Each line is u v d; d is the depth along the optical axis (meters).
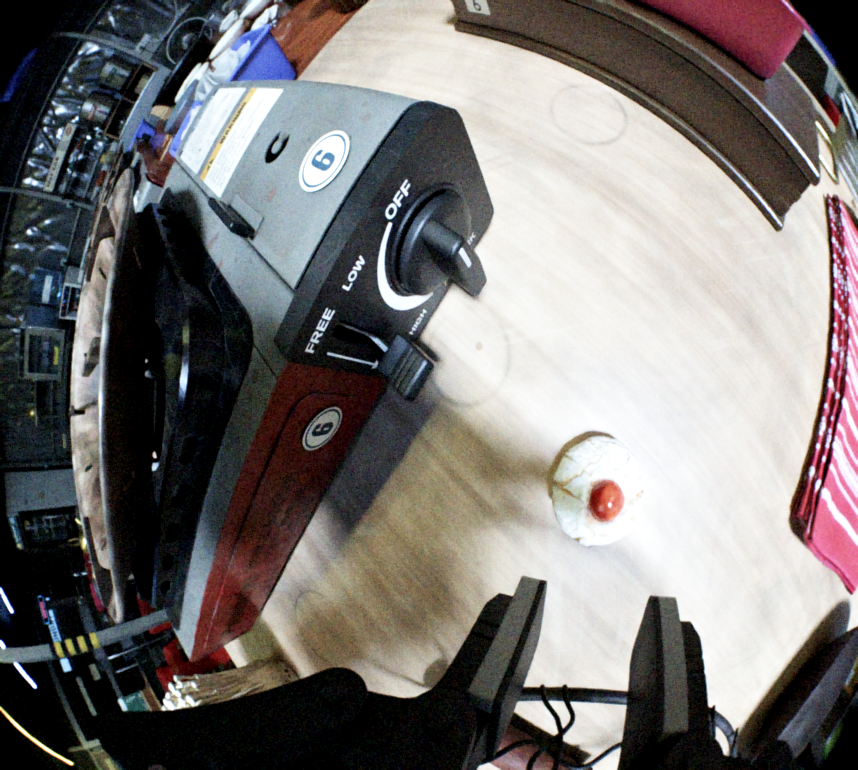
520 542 0.156
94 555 0.114
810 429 0.083
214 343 0.114
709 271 0.116
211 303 0.119
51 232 0.991
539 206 0.153
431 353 0.177
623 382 0.137
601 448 0.125
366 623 0.193
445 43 0.176
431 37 0.181
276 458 0.127
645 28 0.070
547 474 0.152
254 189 0.112
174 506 0.125
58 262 1.210
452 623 0.169
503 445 0.161
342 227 0.091
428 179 0.099
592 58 0.122
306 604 0.215
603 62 0.118
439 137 0.089
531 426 0.155
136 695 0.679
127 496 0.095
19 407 1.158
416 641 0.178
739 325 0.109
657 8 0.056
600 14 0.085
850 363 0.051
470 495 0.167
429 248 0.109
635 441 0.134
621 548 0.135
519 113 0.156
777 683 0.064
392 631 0.185
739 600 0.100
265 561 0.174
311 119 0.100
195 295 0.115
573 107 0.142
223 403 0.118
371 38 0.206
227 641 0.199
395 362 0.138
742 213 0.102
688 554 0.119
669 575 0.123
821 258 0.069
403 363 0.134
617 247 0.137
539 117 0.151
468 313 0.169
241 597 0.173
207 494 0.127
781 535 0.090
